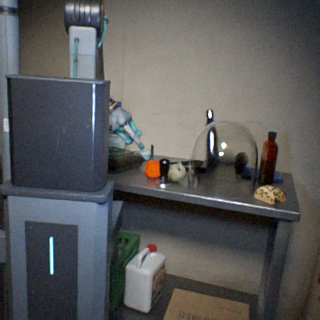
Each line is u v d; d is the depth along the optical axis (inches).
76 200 29.80
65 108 28.56
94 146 29.32
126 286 60.28
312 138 59.77
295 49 57.56
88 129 28.88
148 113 68.06
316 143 59.75
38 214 30.44
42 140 29.36
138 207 73.40
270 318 48.36
